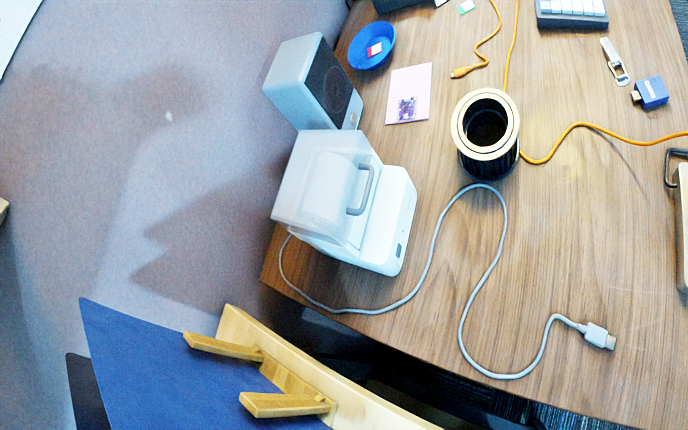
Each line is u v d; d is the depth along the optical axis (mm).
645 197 241
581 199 292
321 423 301
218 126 463
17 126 222
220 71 453
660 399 171
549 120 345
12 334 221
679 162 219
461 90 442
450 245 374
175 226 417
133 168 355
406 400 813
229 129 481
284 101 462
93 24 283
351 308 422
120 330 247
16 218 229
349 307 424
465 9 489
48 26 235
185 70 403
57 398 265
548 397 247
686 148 215
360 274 433
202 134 441
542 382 257
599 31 329
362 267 436
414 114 472
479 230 358
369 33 596
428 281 374
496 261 331
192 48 407
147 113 364
